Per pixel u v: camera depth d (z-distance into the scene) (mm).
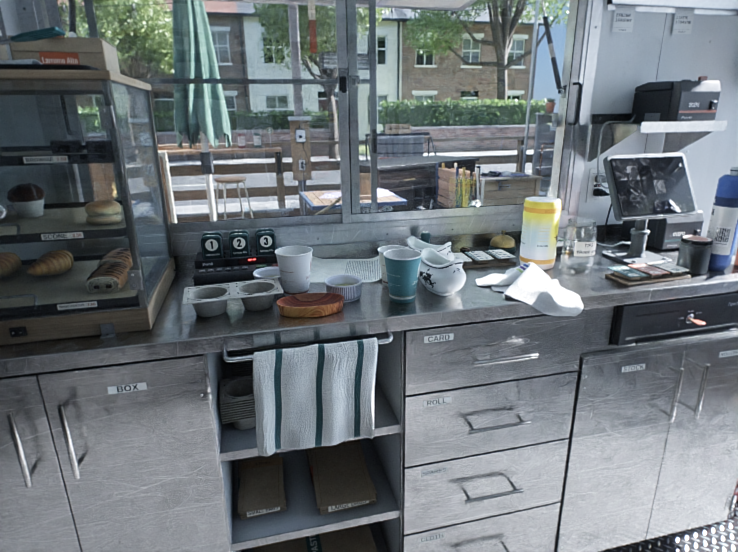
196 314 1074
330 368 994
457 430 1184
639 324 1220
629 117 1595
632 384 1279
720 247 1290
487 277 1271
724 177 1258
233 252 1306
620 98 1571
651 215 1337
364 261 1447
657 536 1498
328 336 1025
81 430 958
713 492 1499
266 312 1080
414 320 1064
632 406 1303
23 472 913
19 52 965
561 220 1651
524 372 1180
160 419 991
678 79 1601
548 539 1382
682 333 1265
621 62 1535
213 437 1032
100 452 981
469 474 1237
